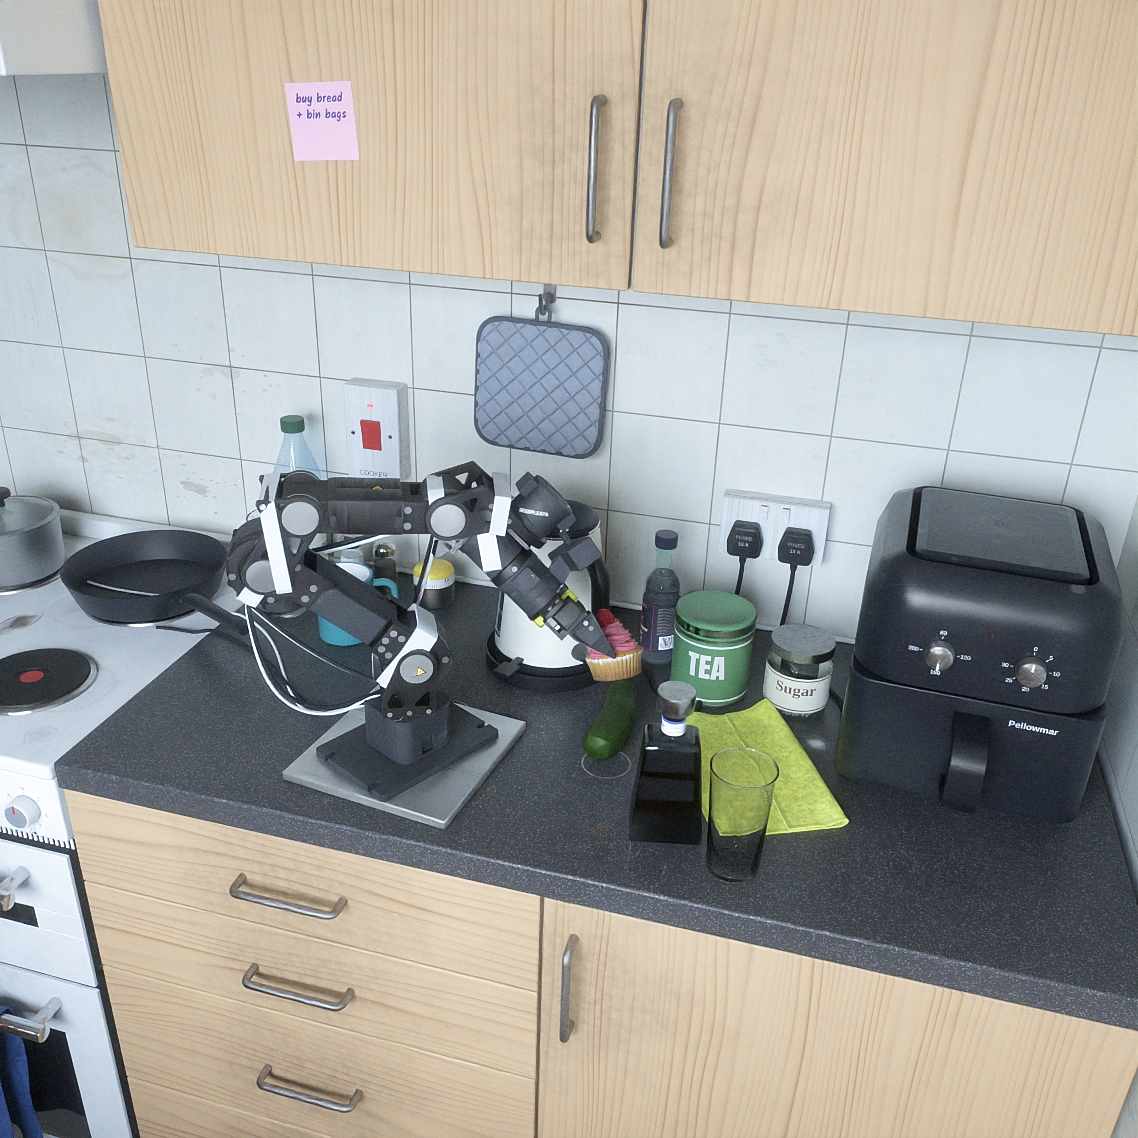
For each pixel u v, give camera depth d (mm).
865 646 1181
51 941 1406
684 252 1087
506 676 1382
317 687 1417
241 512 1772
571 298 1470
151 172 1209
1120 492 1382
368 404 1577
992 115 964
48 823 1312
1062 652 1088
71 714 1364
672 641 1481
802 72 991
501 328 1477
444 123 1098
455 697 1406
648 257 1099
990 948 1040
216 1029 1394
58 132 1573
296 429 1575
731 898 1090
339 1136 1420
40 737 1319
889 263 1039
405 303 1539
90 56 1162
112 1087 1512
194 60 1141
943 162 990
